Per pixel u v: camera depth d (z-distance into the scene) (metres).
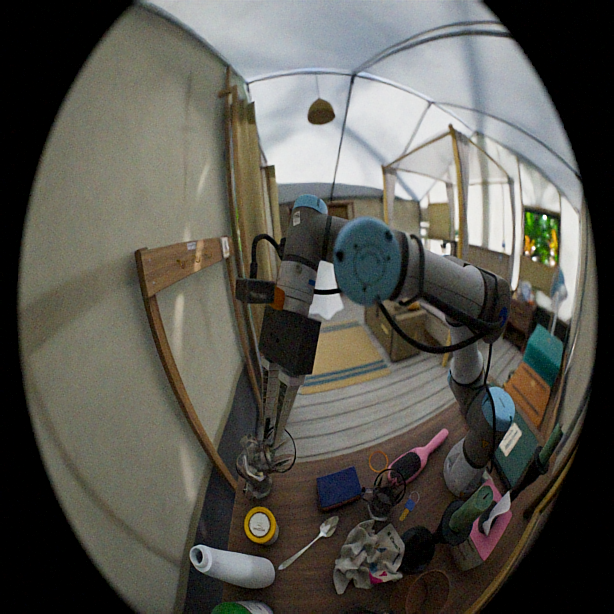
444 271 0.136
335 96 1.574
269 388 0.268
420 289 0.132
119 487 0.106
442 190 2.786
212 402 0.663
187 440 0.432
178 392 0.397
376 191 3.532
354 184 3.308
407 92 1.321
